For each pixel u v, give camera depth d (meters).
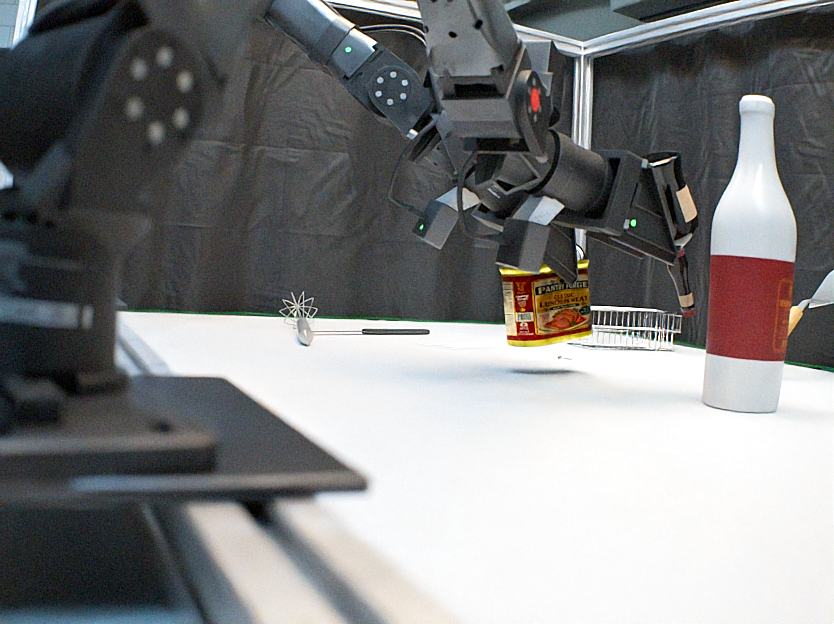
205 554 0.179
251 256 1.422
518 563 0.295
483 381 0.785
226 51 0.307
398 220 1.517
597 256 1.605
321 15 0.803
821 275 1.115
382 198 1.496
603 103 1.596
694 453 0.501
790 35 1.142
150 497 0.206
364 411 0.589
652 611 0.250
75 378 0.262
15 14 3.048
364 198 1.474
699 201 1.378
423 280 1.530
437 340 1.180
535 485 0.411
